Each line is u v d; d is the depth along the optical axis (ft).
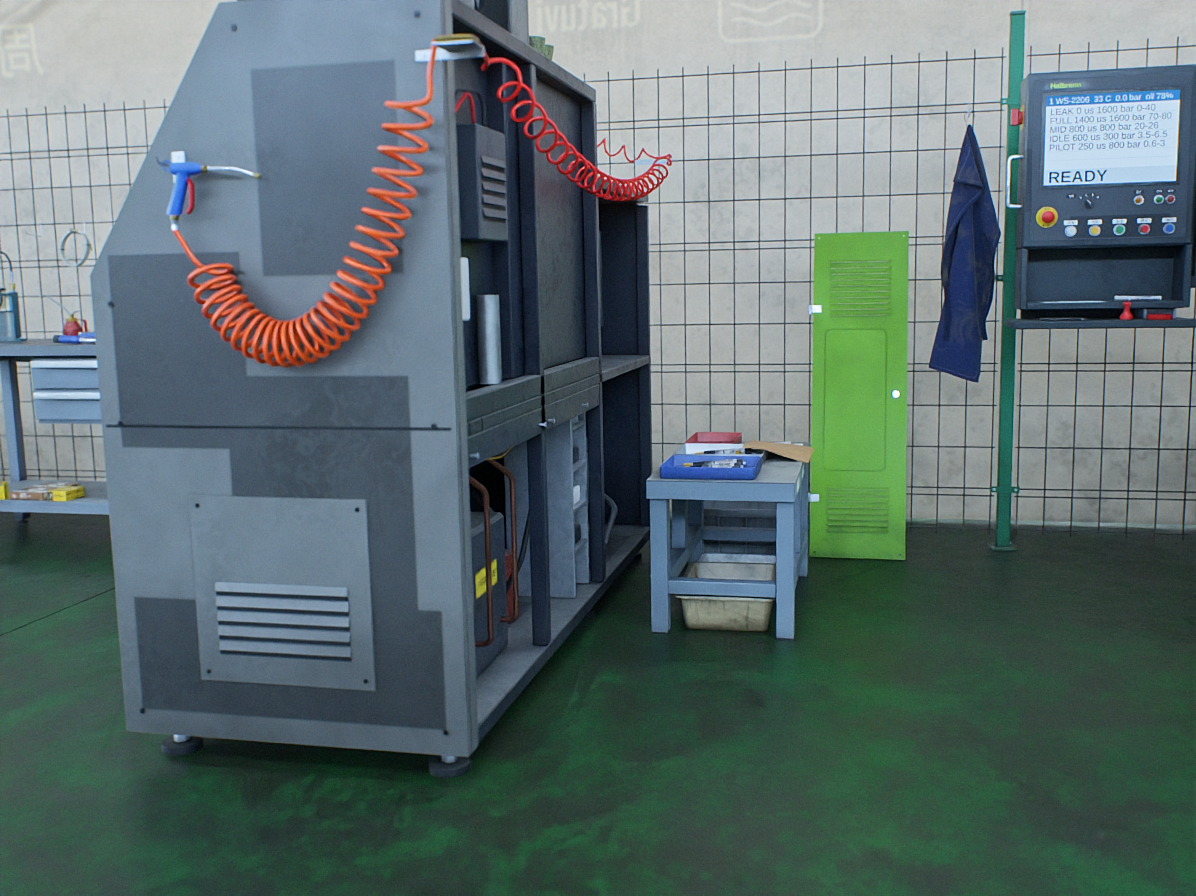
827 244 14.268
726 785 7.861
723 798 7.666
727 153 15.952
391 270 7.357
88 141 18.085
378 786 7.957
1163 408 15.171
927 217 15.486
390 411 7.621
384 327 7.548
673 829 7.251
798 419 16.253
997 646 10.646
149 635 8.275
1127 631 11.006
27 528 16.807
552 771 8.142
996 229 13.624
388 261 7.478
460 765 8.130
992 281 13.800
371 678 7.912
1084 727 8.727
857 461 14.043
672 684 9.829
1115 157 12.312
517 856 6.952
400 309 7.506
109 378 8.056
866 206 15.637
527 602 11.094
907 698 9.395
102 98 17.925
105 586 13.446
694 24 15.816
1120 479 15.409
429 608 7.756
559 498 11.088
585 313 11.437
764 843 7.048
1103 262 12.957
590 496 11.685
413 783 7.993
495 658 9.471
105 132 17.999
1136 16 14.581
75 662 10.732
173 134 7.690
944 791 7.702
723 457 11.585
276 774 8.187
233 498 7.955
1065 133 12.388
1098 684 9.622
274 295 7.690
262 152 7.567
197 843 7.196
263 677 8.099
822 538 14.084
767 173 15.870
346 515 7.783
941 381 15.745
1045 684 9.647
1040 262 13.104
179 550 8.123
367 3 7.270
